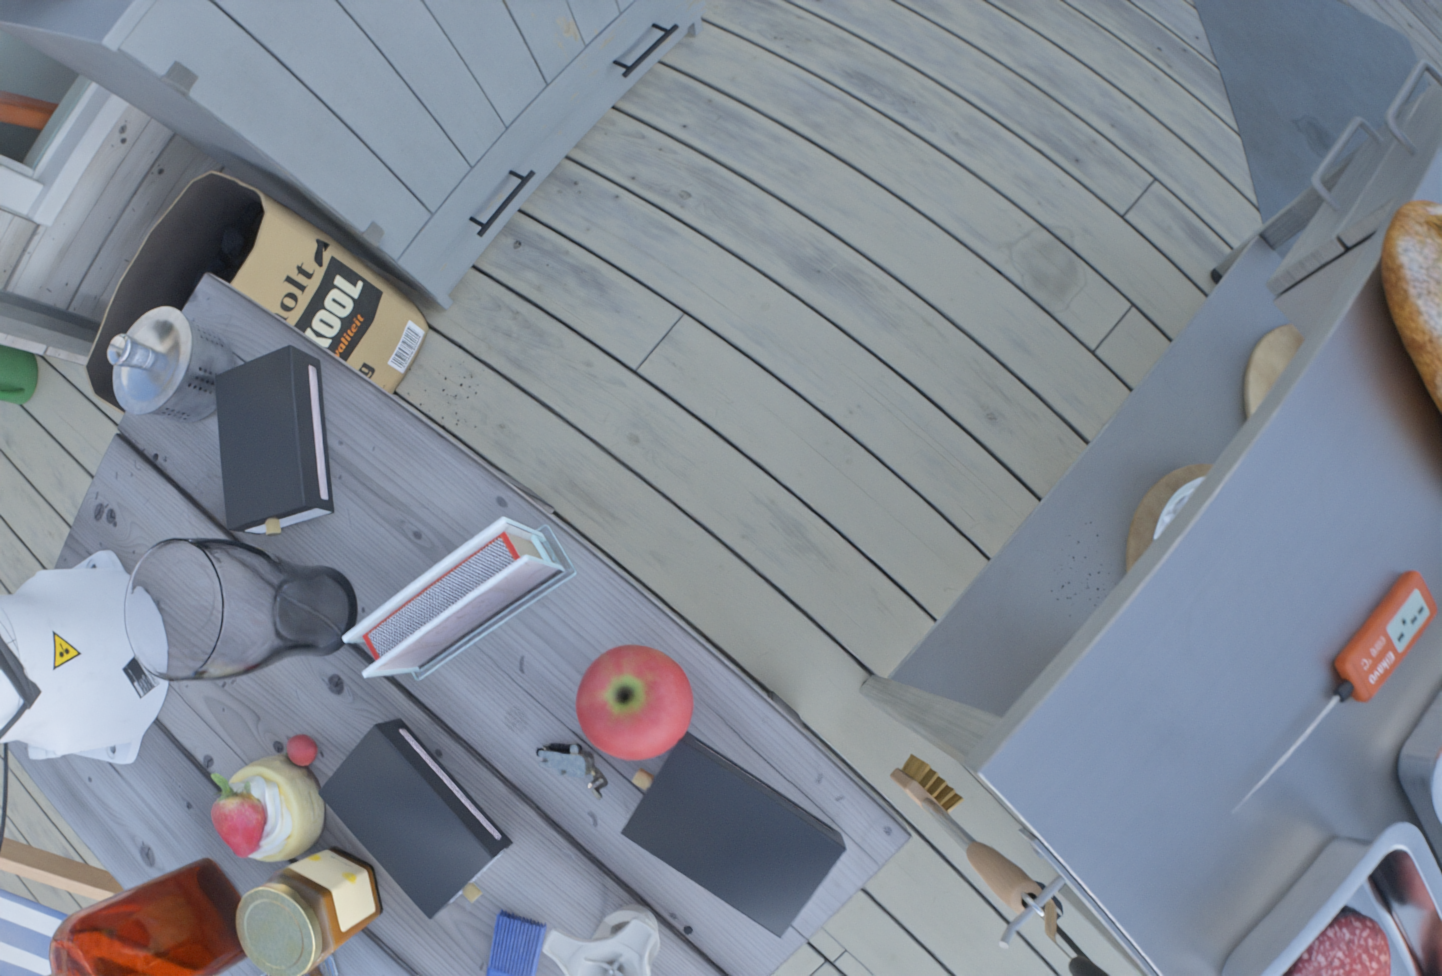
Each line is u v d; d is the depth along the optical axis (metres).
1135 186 0.853
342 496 0.486
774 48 0.935
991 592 0.964
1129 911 0.403
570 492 1.260
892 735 1.237
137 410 0.444
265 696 0.540
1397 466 0.281
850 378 1.100
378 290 1.033
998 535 1.110
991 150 0.909
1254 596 0.337
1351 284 0.265
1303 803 0.356
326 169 0.734
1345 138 0.329
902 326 1.053
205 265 0.913
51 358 1.433
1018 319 0.998
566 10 0.723
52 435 1.499
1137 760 0.381
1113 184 0.865
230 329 0.471
